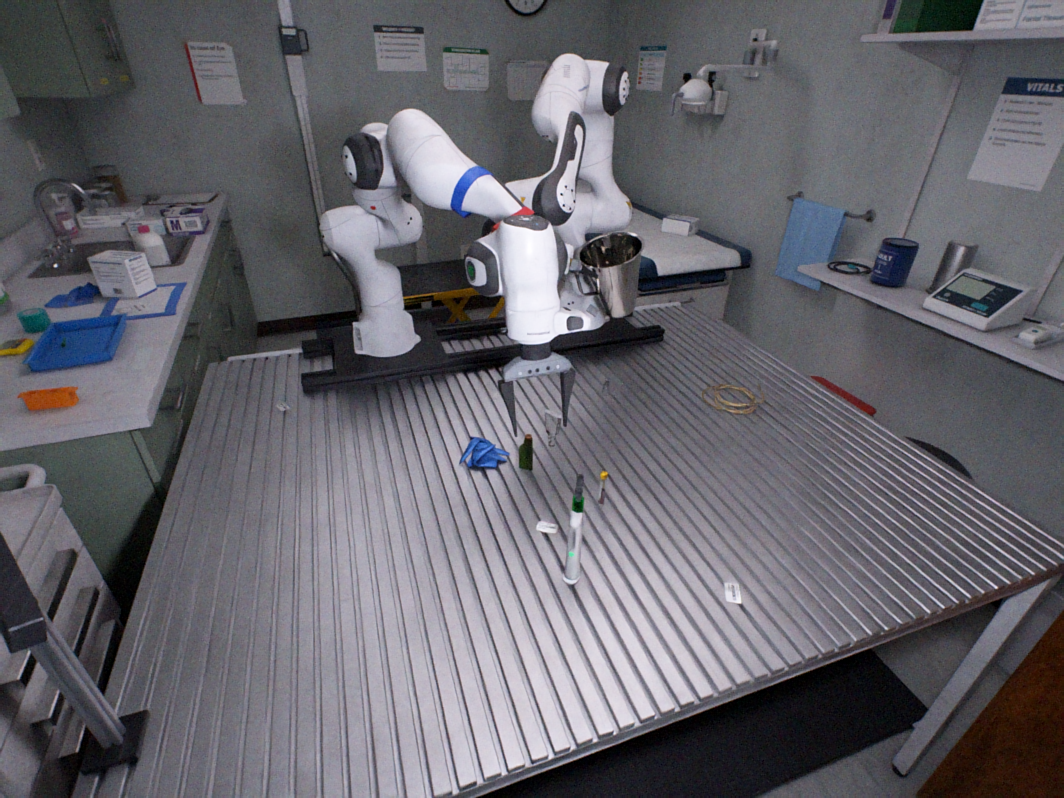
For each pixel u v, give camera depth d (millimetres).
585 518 1060
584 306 1660
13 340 1443
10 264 1920
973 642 1784
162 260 2184
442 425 1319
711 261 2528
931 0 1512
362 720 729
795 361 2555
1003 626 1127
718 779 1220
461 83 3333
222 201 2928
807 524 1056
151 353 1433
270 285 3502
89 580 1133
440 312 3855
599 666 800
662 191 3269
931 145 1830
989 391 1811
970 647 1768
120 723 692
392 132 979
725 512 1080
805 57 2222
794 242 2333
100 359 1384
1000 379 1775
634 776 1222
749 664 807
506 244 803
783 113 2369
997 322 1544
